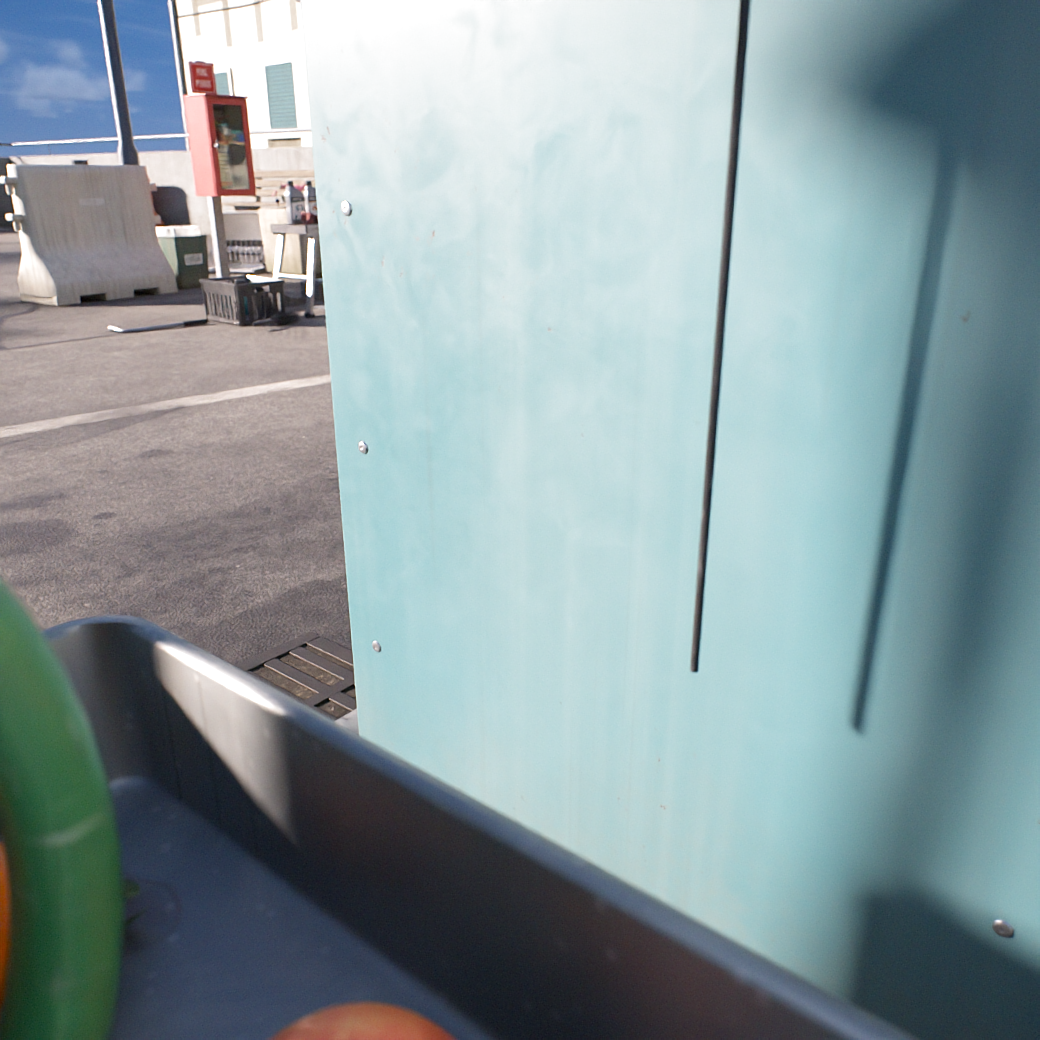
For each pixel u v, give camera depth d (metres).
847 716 0.424
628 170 0.417
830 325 0.377
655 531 0.465
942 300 0.347
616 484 0.472
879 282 0.360
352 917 0.348
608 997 0.263
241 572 1.779
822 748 0.438
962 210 0.334
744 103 0.374
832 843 0.449
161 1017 0.318
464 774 0.627
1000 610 0.366
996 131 0.321
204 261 6.481
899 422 0.371
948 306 0.347
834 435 0.390
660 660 0.487
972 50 0.318
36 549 1.896
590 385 0.465
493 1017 0.305
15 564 1.822
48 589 1.710
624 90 0.407
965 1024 0.430
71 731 0.183
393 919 0.329
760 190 0.380
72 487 2.278
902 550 0.385
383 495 0.598
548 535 0.513
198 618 1.594
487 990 0.303
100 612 1.618
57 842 0.187
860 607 0.404
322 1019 0.226
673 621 0.474
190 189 12.670
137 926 0.356
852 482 0.391
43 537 1.960
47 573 1.780
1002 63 0.314
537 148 0.445
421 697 0.634
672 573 0.465
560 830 0.579
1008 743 0.379
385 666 0.651
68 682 0.184
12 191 5.390
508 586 0.546
